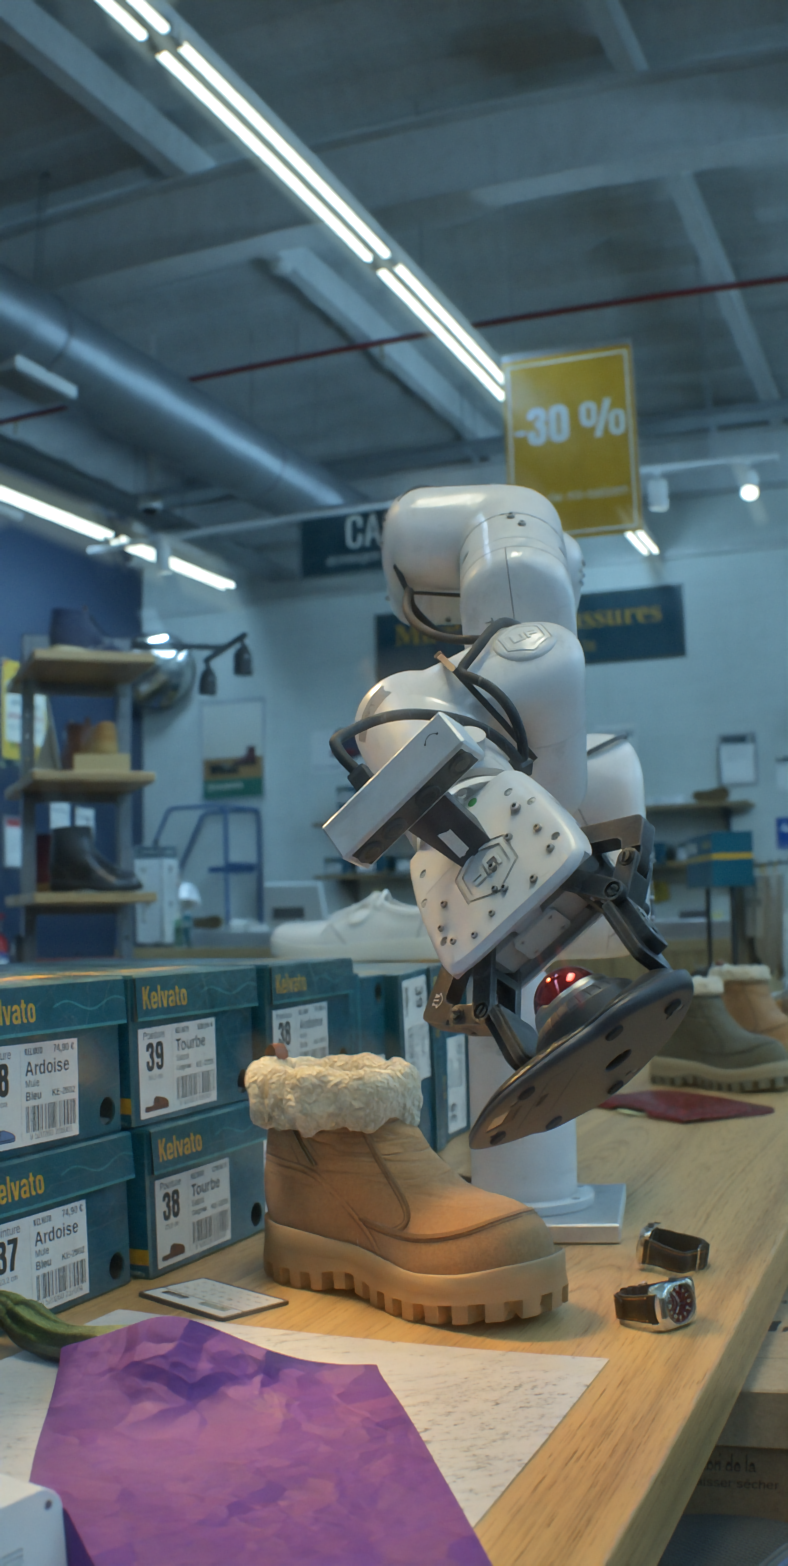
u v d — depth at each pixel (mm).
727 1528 826
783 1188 1312
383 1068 1053
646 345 7858
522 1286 892
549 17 4759
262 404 8749
